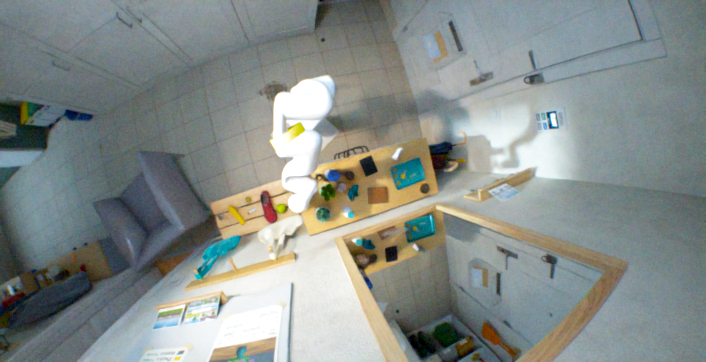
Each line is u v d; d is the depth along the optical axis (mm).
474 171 1707
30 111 809
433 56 1575
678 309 126
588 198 646
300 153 656
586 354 200
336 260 883
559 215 637
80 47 627
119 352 414
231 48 1682
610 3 356
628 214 433
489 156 1487
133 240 1223
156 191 1184
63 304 722
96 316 868
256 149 1977
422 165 1326
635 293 224
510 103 1138
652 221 339
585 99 672
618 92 504
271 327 523
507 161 1327
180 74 1676
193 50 1442
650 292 199
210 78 1767
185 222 1304
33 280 869
